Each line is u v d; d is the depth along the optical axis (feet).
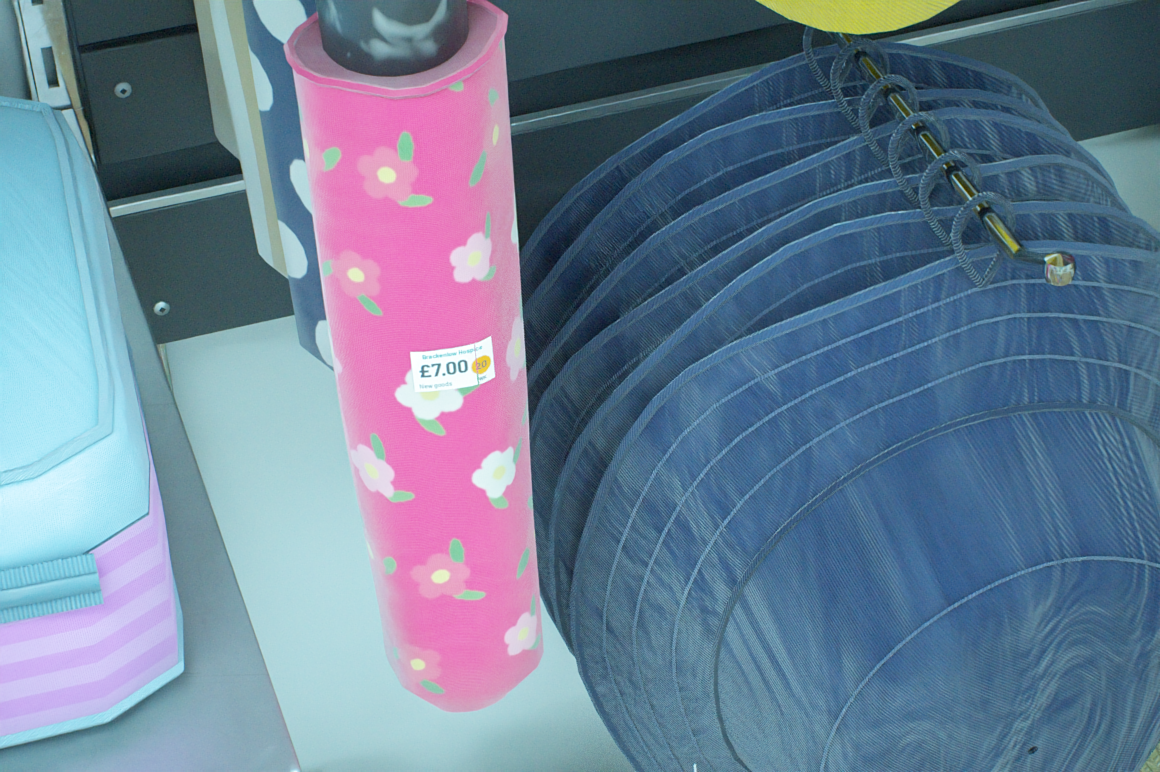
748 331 2.852
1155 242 2.968
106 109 3.329
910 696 2.804
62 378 2.482
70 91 3.372
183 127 3.369
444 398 2.540
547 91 3.545
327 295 2.512
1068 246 2.790
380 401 2.550
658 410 2.882
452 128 2.387
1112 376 2.853
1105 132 3.756
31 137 2.794
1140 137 3.915
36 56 3.336
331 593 3.952
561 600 3.189
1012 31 3.627
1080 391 2.842
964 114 2.978
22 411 2.445
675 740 3.188
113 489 2.427
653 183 3.031
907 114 2.826
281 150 2.689
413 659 2.723
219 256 3.479
